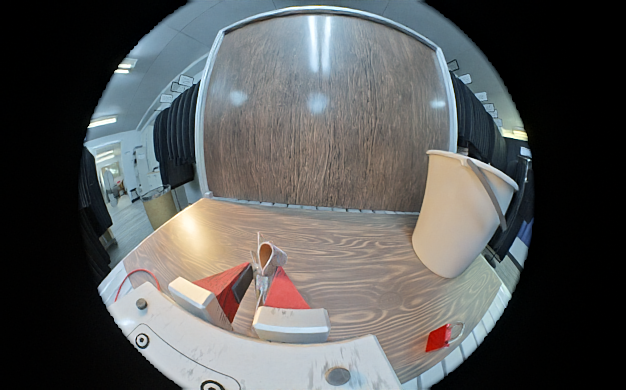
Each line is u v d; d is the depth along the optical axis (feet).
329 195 1.437
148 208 1.740
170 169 3.025
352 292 0.521
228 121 1.190
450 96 0.535
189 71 1.949
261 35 0.613
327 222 1.185
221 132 1.248
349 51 0.712
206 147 1.335
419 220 0.761
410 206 1.370
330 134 1.185
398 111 0.956
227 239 0.854
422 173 1.179
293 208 1.421
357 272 0.650
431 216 0.578
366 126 1.100
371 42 0.565
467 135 1.076
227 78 0.933
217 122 1.194
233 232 0.946
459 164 0.311
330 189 1.409
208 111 1.126
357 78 0.880
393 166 1.218
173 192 4.155
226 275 0.183
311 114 1.121
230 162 1.395
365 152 1.210
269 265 0.235
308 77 0.942
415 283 0.463
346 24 0.448
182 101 1.636
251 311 0.391
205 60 1.845
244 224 1.072
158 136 2.074
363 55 0.708
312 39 0.669
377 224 1.143
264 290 0.233
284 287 0.180
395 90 0.848
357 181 1.341
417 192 1.284
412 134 1.026
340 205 1.470
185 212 1.102
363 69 0.810
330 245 0.895
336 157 1.270
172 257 0.505
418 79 0.666
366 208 1.451
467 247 0.262
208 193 1.510
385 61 0.682
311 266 0.711
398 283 0.509
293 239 0.947
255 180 1.456
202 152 1.341
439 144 0.969
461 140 1.356
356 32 0.512
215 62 0.771
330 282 0.597
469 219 0.267
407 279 0.514
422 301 0.327
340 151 1.241
